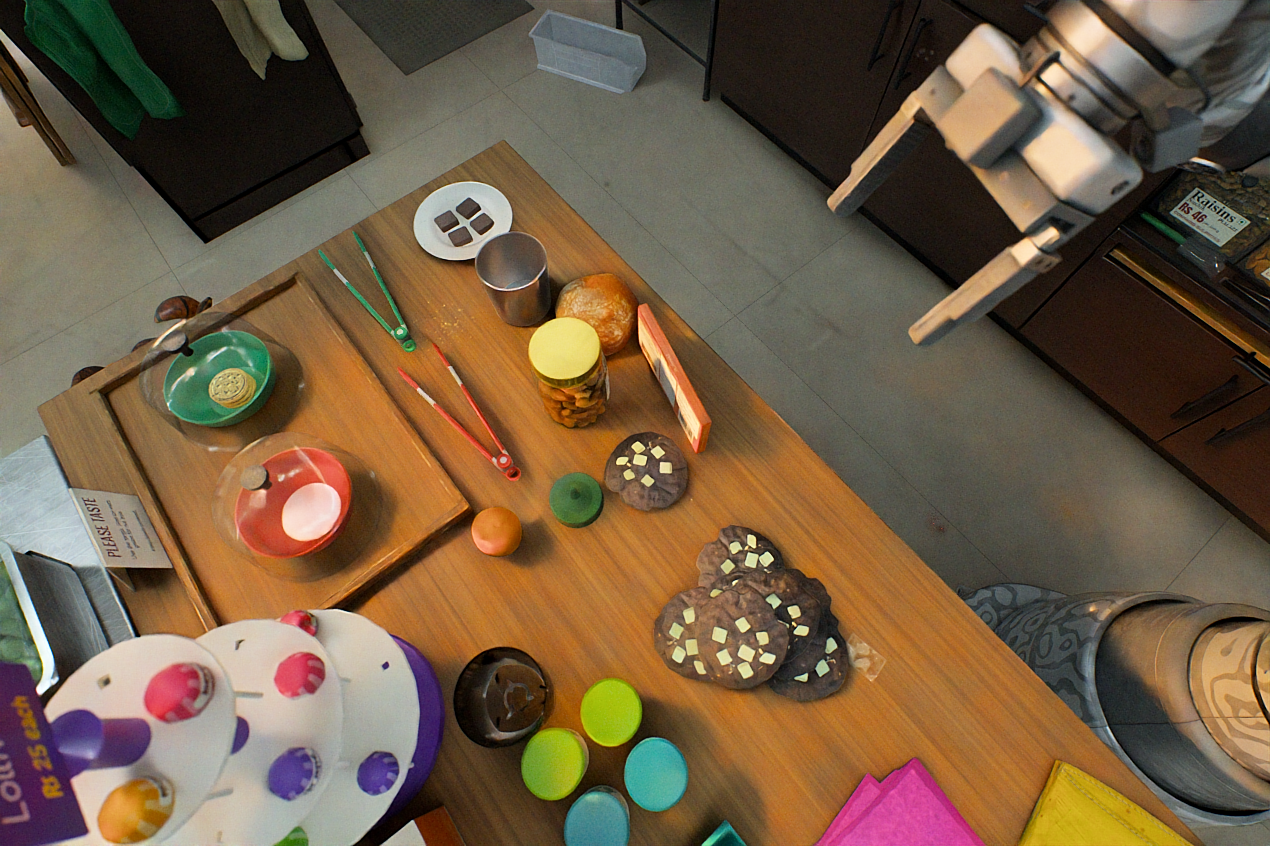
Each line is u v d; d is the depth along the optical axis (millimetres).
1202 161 490
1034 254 332
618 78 2195
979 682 623
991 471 1654
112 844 328
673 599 653
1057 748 599
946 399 1739
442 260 841
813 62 1728
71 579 699
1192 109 424
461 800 589
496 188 890
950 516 1607
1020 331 1707
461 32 2379
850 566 671
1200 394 1419
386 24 2404
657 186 2064
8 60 2088
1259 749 772
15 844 255
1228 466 1466
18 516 748
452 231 845
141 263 1969
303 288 802
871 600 656
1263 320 1234
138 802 313
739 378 763
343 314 809
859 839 564
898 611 652
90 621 682
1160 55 292
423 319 804
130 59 1475
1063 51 306
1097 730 937
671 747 540
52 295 1925
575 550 682
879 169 419
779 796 587
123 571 668
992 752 599
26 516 748
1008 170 333
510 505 703
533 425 742
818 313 1858
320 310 788
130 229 2024
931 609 652
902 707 615
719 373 766
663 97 2229
